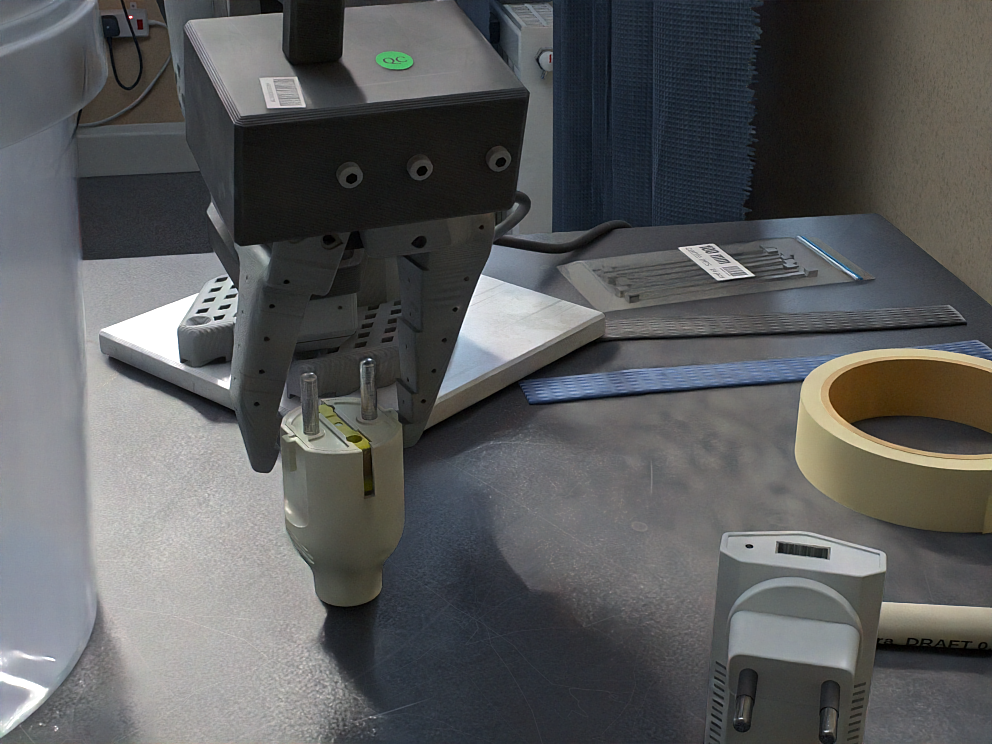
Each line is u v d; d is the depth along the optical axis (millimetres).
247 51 325
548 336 615
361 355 562
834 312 667
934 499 499
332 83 318
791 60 1098
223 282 623
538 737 407
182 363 590
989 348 631
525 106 328
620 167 1040
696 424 573
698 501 521
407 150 323
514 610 461
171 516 510
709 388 600
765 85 1155
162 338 611
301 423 447
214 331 584
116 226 3262
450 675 431
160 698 421
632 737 407
